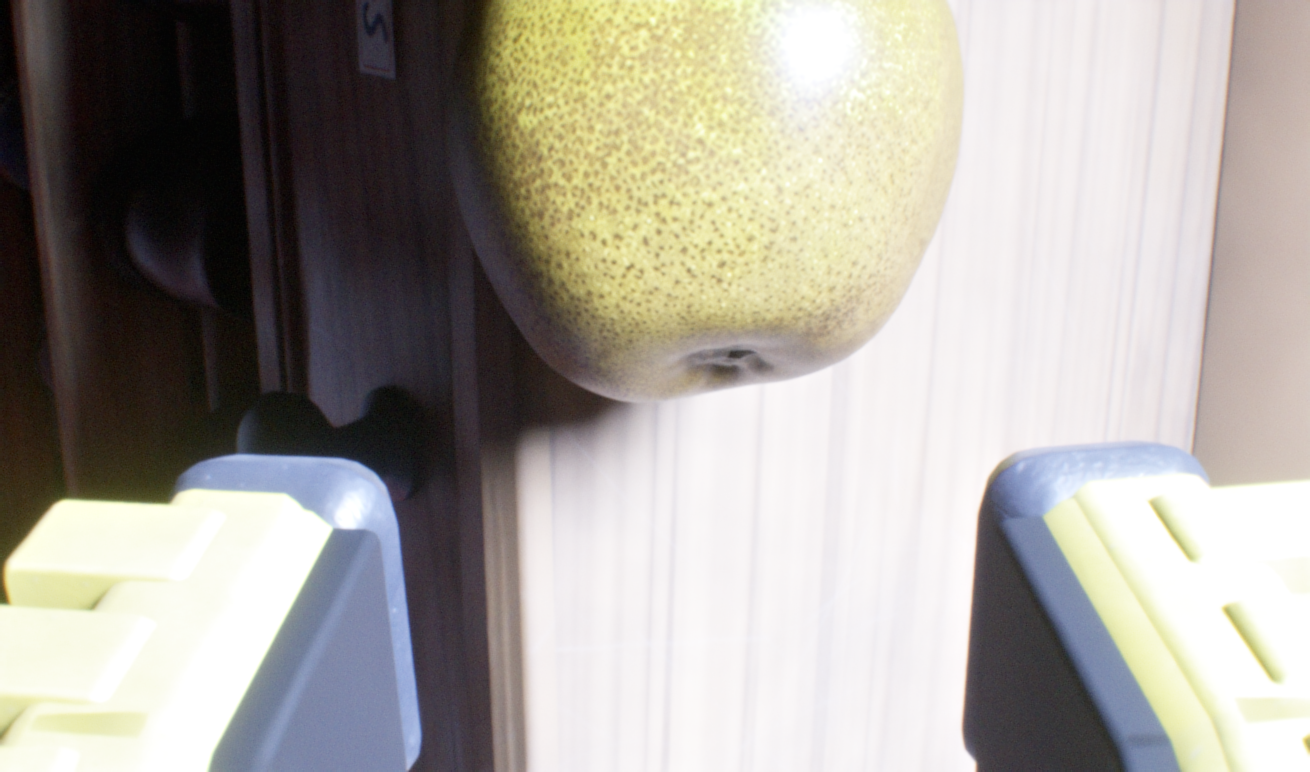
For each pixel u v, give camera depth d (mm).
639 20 219
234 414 657
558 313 235
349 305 393
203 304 581
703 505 326
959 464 367
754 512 334
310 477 98
